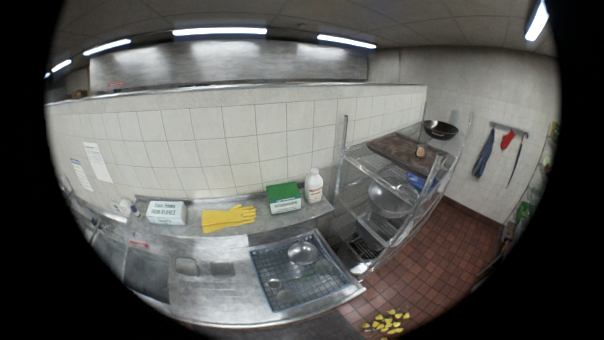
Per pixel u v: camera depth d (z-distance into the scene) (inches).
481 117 47.86
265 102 27.31
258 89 26.40
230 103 24.75
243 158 27.17
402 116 47.28
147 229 11.17
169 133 20.57
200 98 22.43
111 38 31.91
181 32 53.51
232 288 14.00
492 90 40.70
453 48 62.69
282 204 25.02
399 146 32.18
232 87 24.27
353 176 41.55
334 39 87.44
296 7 48.66
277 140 29.49
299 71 103.18
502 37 22.72
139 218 12.02
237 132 26.01
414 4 33.71
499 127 35.14
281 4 45.70
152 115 18.74
